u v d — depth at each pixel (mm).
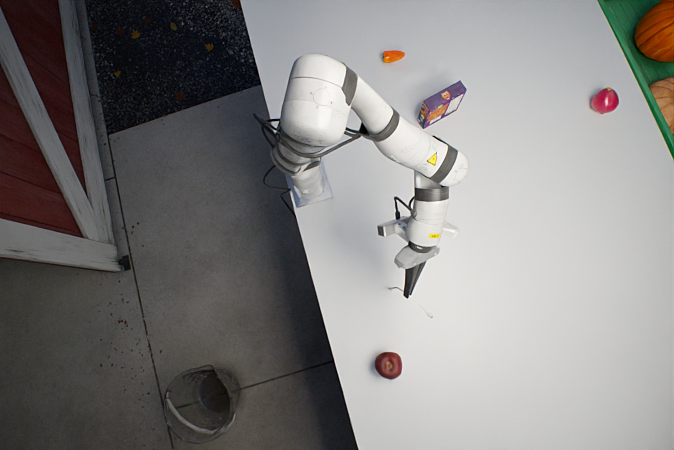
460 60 1275
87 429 1878
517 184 1194
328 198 1210
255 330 1915
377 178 1222
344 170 1232
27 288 2019
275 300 1935
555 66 1254
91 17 2295
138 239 2029
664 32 1493
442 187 797
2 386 1937
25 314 1995
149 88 2180
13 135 1519
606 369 1089
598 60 1249
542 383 1093
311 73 481
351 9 1331
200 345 1918
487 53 1274
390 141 607
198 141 2104
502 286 1145
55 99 1870
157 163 2096
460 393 1101
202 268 1983
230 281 1964
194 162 2084
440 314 1142
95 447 1861
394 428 1095
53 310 1990
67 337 1962
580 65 1250
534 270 1148
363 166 1231
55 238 1569
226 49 2191
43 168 1647
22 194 1482
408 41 1297
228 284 1962
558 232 1162
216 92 2155
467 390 1102
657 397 1067
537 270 1147
